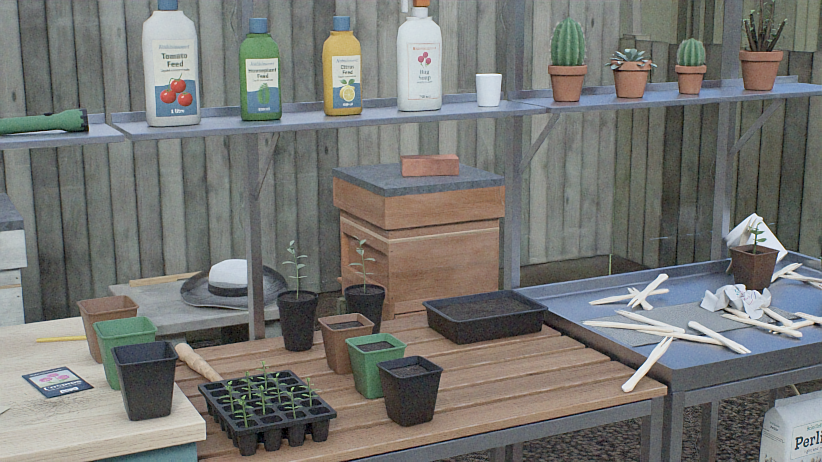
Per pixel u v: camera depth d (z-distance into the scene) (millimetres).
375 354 1934
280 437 1750
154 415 1620
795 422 2720
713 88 2673
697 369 2043
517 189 2518
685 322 2384
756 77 2608
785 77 2794
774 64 2598
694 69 2512
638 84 2449
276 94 2100
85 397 1709
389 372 1825
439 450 1832
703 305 2476
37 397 1710
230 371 2113
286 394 1853
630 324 2335
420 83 2224
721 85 2709
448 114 2195
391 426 1844
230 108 2179
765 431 2779
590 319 2407
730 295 2413
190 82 2020
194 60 2019
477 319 2241
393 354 1951
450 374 2086
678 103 2440
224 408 1804
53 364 1858
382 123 2136
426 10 2209
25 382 1774
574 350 2217
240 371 2121
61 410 1657
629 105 2384
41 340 1971
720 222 2814
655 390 2009
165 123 2012
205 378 2074
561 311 2480
